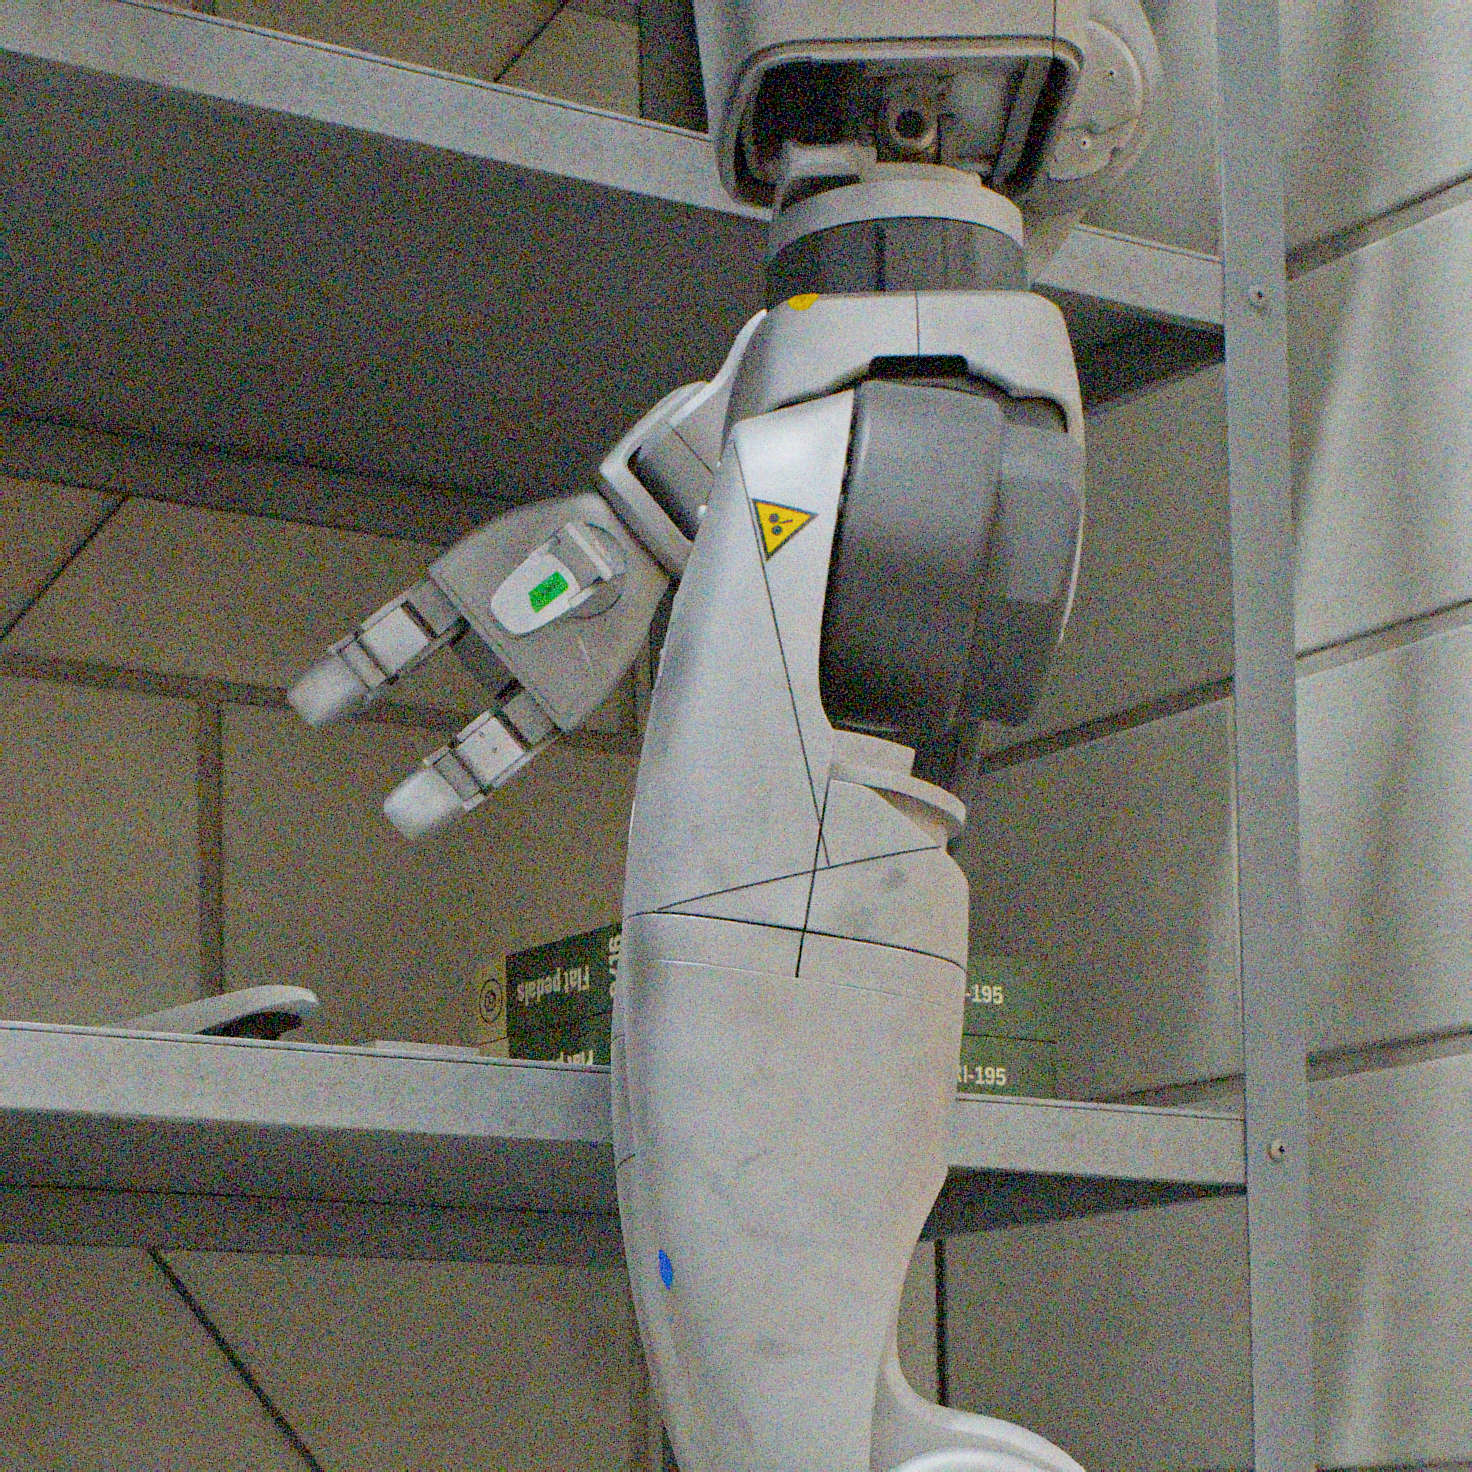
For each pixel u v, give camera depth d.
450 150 1.349
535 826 1.885
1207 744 1.827
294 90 1.314
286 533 1.817
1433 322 1.700
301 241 1.510
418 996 1.843
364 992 1.826
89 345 1.632
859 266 1.171
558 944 1.487
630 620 1.422
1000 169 1.266
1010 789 1.962
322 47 1.322
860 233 1.172
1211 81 1.834
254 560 1.806
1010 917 1.960
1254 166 1.560
